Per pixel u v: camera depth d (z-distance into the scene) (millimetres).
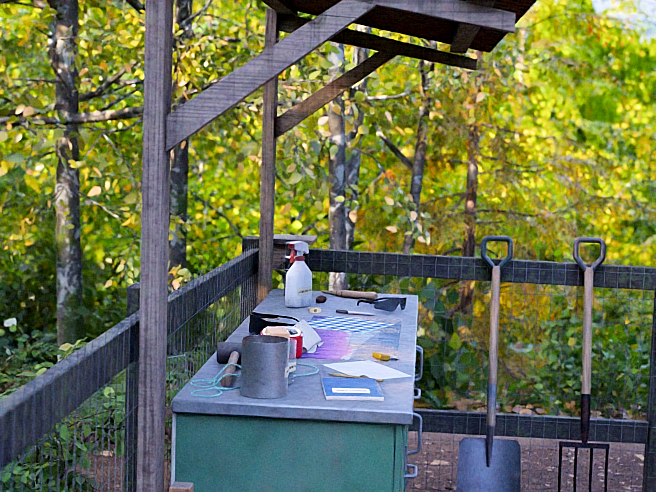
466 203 8297
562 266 4783
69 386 2218
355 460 2768
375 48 4496
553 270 4788
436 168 8173
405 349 3465
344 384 2940
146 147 2623
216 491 2802
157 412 2685
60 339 7328
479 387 7132
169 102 2673
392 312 4123
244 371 2815
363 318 3974
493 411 4695
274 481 2789
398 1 2573
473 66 4474
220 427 2786
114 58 6776
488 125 8225
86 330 9156
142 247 2646
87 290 7334
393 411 2731
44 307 9767
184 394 2817
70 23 7138
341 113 6207
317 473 2778
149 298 2657
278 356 2798
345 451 2768
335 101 6372
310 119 6880
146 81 2609
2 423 1864
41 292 9847
